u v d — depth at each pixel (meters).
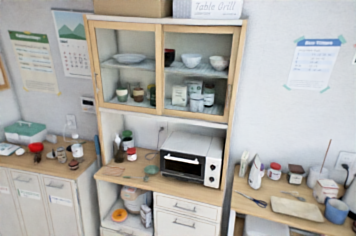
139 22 1.258
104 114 1.611
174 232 1.616
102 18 1.305
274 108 1.540
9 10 1.810
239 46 1.164
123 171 1.660
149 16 1.252
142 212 1.711
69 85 1.918
